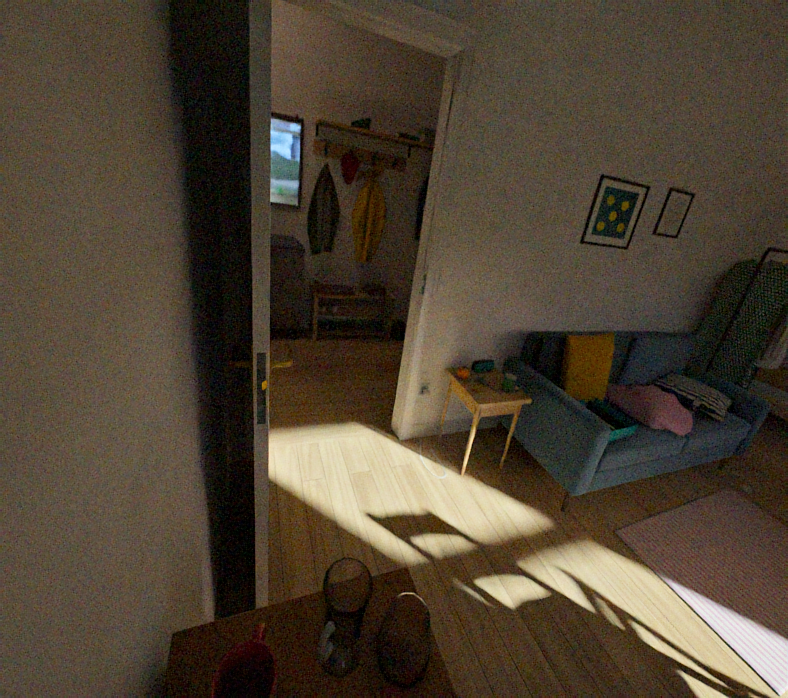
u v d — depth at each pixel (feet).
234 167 5.032
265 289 2.616
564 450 6.613
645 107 7.148
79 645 0.977
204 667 1.724
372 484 6.785
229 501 5.960
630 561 6.138
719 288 10.503
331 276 12.600
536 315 8.240
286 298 11.159
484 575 5.491
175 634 1.823
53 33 0.880
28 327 0.770
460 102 5.761
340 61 10.284
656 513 7.280
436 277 6.816
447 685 1.810
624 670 4.621
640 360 8.554
